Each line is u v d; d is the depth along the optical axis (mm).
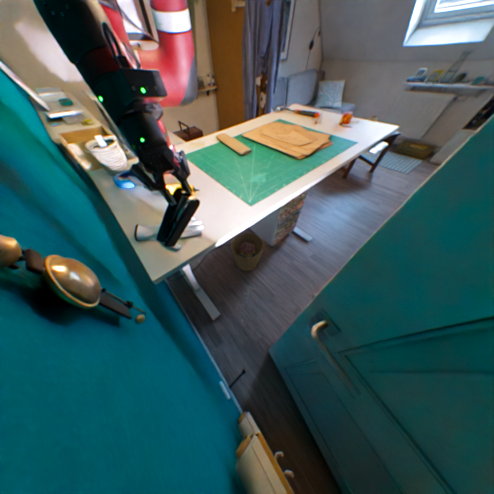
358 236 1894
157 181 403
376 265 248
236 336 1322
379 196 2295
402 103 2814
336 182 2530
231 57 1990
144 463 183
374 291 268
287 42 2710
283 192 755
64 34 292
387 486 491
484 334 192
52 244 266
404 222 200
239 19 1740
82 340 198
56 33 296
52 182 463
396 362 299
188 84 634
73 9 285
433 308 211
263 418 1061
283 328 1347
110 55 312
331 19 2800
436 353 239
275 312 1421
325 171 844
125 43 417
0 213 216
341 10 2652
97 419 161
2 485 100
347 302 328
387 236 220
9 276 170
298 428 1036
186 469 242
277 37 1814
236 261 1613
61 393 146
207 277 1639
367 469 556
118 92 302
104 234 591
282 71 2957
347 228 1971
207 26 2045
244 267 1685
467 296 182
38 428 123
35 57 1547
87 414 156
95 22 297
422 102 2676
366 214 2099
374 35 2651
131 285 497
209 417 449
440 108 2595
